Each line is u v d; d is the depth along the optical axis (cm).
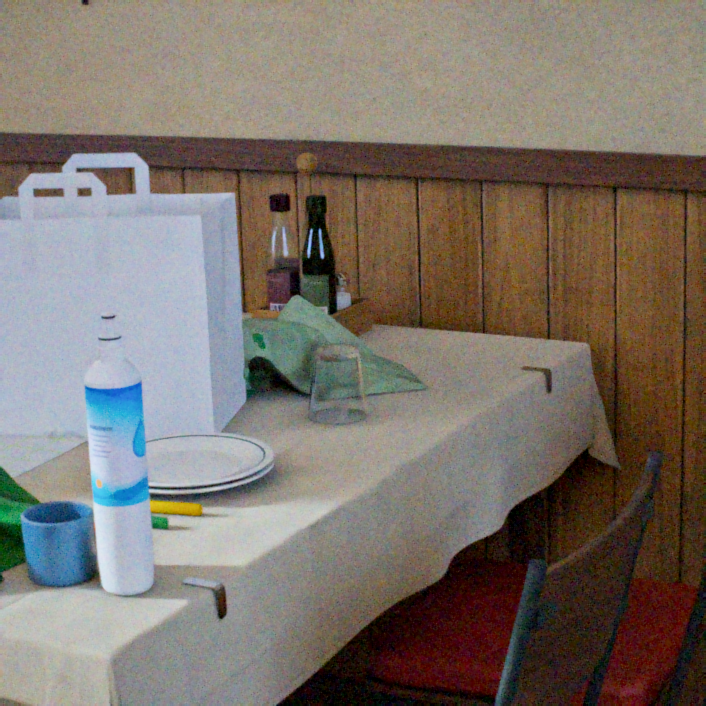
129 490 160.7
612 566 164.1
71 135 292.6
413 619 229.9
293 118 273.7
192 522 183.5
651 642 219.3
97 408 158.8
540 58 251.9
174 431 212.7
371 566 194.1
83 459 206.4
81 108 292.7
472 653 218.5
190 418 211.9
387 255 271.6
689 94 242.6
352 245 274.2
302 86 271.6
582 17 247.4
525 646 150.1
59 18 290.5
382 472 198.0
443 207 265.2
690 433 254.6
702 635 233.2
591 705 185.7
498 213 261.0
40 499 192.3
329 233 275.6
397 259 270.9
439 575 206.3
